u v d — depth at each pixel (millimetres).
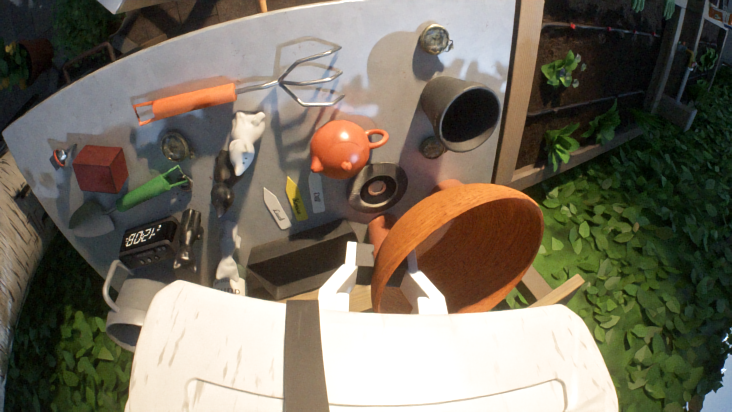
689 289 611
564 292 412
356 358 83
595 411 68
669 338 505
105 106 228
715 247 715
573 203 964
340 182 482
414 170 543
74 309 409
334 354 82
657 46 949
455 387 81
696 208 834
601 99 903
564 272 747
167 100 264
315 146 376
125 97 242
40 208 240
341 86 392
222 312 79
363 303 522
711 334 462
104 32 465
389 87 427
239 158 274
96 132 231
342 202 508
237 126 308
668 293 614
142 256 298
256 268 458
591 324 599
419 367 85
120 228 309
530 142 855
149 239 309
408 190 565
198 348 64
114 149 253
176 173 331
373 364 82
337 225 506
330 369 76
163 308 68
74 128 205
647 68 990
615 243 814
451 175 597
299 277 544
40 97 466
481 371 88
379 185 525
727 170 1102
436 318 106
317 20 328
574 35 697
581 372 88
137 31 680
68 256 532
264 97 348
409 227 130
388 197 540
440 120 377
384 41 384
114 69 216
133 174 292
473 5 409
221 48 287
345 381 74
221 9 830
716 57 1415
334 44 355
